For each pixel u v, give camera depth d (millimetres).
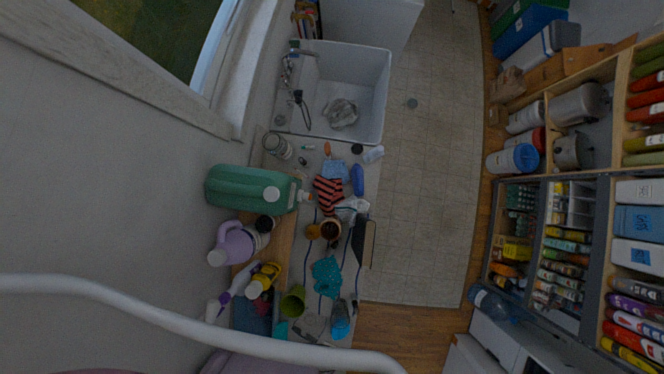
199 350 460
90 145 178
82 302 184
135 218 267
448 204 1661
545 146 1291
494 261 1522
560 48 1061
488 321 1399
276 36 678
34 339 160
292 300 702
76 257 175
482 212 1658
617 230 692
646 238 626
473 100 1697
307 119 1056
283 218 612
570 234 938
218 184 371
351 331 730
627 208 673
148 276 298
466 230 1652
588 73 917
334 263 737
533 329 1219
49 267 157
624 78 763
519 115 1479
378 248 1647
